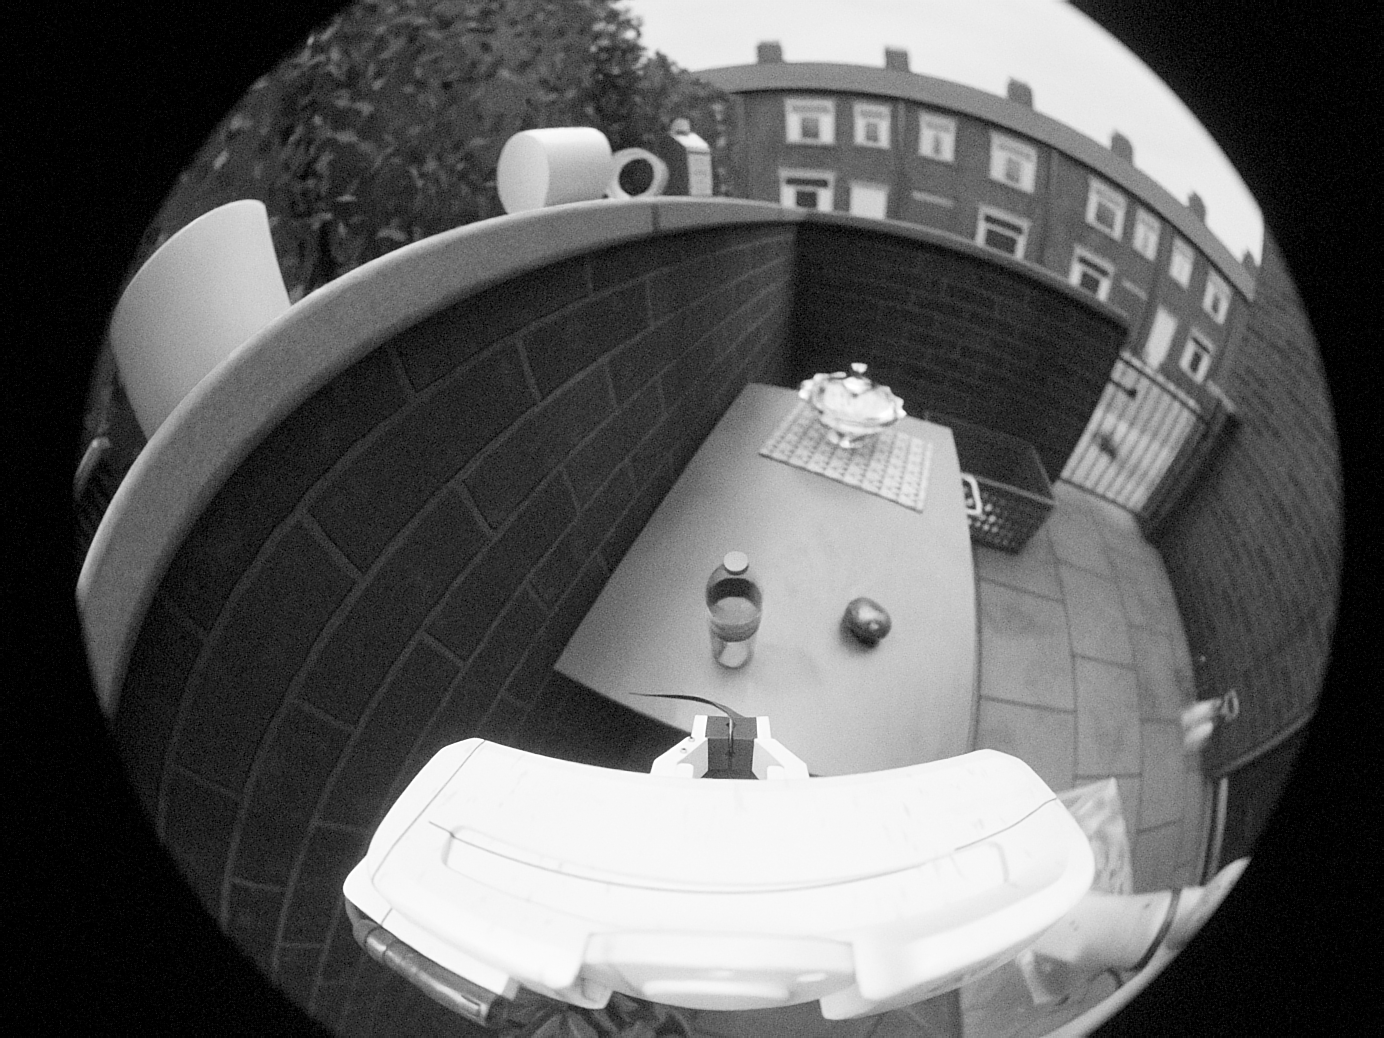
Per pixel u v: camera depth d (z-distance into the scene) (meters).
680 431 0.640
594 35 0.277
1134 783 0.419
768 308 0.945
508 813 0.070
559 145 0.240
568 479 0.395
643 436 0.526
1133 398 0.790
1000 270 0.822
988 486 0.997
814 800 0.082
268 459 0.102
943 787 0.076
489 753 0.093
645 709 0.358
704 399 0.701
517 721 0.387
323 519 0.148
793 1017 0.273
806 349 1.418
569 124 0.434
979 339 1.050
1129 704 0.619
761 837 0.070
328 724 0.148
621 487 0.508
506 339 0.256
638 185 0.679
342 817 0.136
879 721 0.331
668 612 0.438
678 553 0.499
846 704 0.348
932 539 0.491
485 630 0.319
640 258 0.376
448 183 0.343
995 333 0.999
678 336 0.531
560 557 0.416
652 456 0.569
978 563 1.126
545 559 0.391
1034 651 0.866
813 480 0.586
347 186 0.185
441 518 0.248
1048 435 1.136
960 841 0.055
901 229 0.885
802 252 1.118
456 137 0.288
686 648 0.406
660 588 0.462
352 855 0.130
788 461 0.615
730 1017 0.289
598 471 0.446
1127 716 0.594
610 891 0.054
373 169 0.184
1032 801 0.055
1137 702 0.607
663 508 0.558
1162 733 0.470
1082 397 0.936
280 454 0.110
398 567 0.215
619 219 0.284
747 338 0.844
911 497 0.546
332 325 0.106
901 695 0.347
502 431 0.287
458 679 0.289
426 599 0.245
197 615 0.054
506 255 0.197
